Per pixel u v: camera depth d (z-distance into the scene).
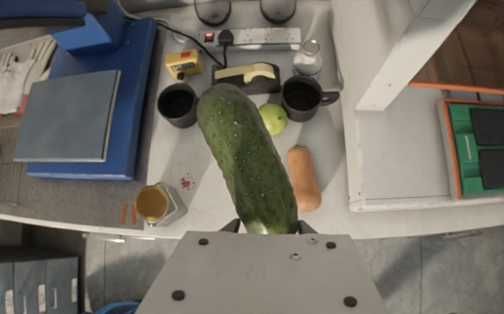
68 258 1.136
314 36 0.654
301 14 0.675
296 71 0.592
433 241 1.191
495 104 0.436
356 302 0.106
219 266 0.140
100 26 0.540
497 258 1.121
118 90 0.597
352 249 0.153
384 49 0.336
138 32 0.638
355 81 0.474
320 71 0.627
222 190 0.573
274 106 0.540
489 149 0.417
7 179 0.621
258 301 0.113
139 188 0.586
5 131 0.630
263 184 0.198
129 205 0.578
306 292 0.118
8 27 0.249
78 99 0.527
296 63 0.574
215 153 0.218
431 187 0.443
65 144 0.502
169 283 0.124
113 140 0.566
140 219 0.568
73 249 1.314
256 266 0.140
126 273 1.266
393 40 0.305
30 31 0.318
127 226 0.566
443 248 1.176
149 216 0.472
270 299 0.114
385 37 0.328
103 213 0.577
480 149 0.419
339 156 0.572
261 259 0.147
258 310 0.108
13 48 0.752
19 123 0.663
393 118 0.481
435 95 0.487
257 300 0.114
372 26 0.369
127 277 1.260
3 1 0.227
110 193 0.588
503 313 1.029
